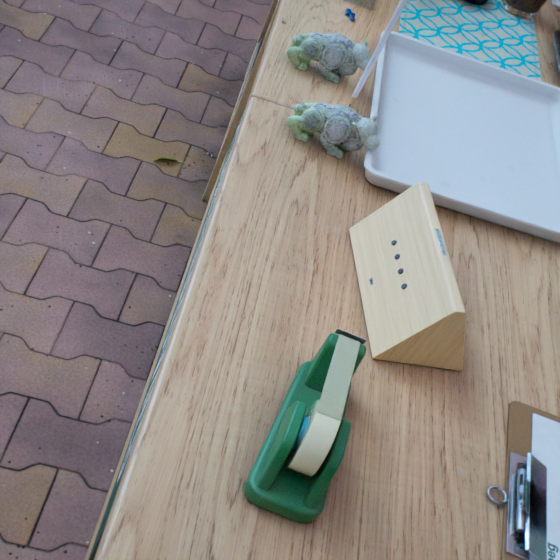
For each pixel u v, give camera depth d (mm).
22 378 1712
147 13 2811
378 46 993
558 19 1443
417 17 1288
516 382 809
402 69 1158
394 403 744
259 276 802
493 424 762
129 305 1926
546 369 834
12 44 2468
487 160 1063
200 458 646
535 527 685
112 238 2056
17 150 2168
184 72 2643
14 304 1832
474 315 857
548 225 965
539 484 719
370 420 722
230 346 731
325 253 854
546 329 876
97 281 1947
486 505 698
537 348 852
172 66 2645
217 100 2594
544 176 1077
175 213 2186
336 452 614
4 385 1689
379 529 652
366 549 636
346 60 1067
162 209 2181
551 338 869
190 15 2888
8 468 1573
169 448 644
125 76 2532
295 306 789
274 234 850
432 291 754
